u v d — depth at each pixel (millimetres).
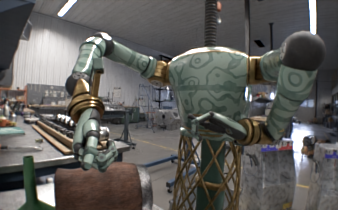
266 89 5317
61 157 710
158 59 11014
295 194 2055
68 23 6839
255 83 493
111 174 307
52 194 417
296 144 5099
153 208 400
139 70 583
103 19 6734
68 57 6946
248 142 369
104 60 8234
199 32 7778
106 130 940
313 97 13056
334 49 7963
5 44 1043
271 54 377
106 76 8337
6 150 710
